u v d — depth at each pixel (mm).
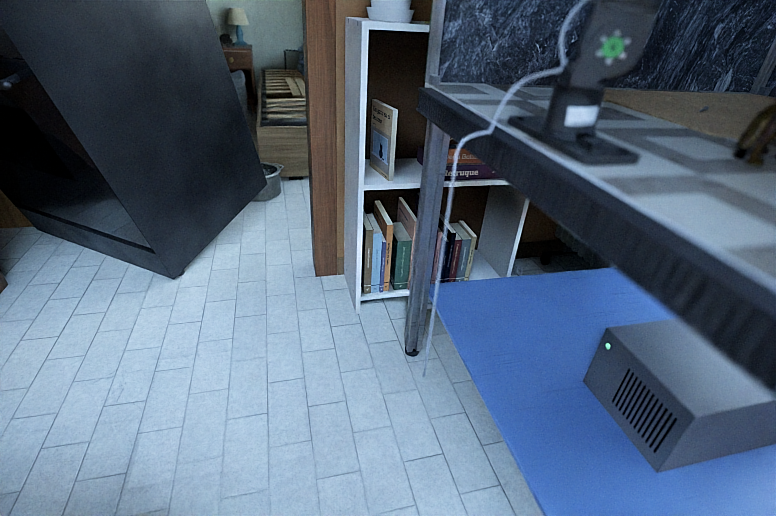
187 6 1249
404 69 1256
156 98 1236
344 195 1444
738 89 1082
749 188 427
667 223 345
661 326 826
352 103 1147
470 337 993
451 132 695
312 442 992
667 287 315
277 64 3831
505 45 886
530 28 880
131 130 1191
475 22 848
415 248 1081
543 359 945
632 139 572
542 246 1782
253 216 1976
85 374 1121
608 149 481
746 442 744
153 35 1176
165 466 919
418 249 1056
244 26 3611
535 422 798
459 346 965
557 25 889
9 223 1740
